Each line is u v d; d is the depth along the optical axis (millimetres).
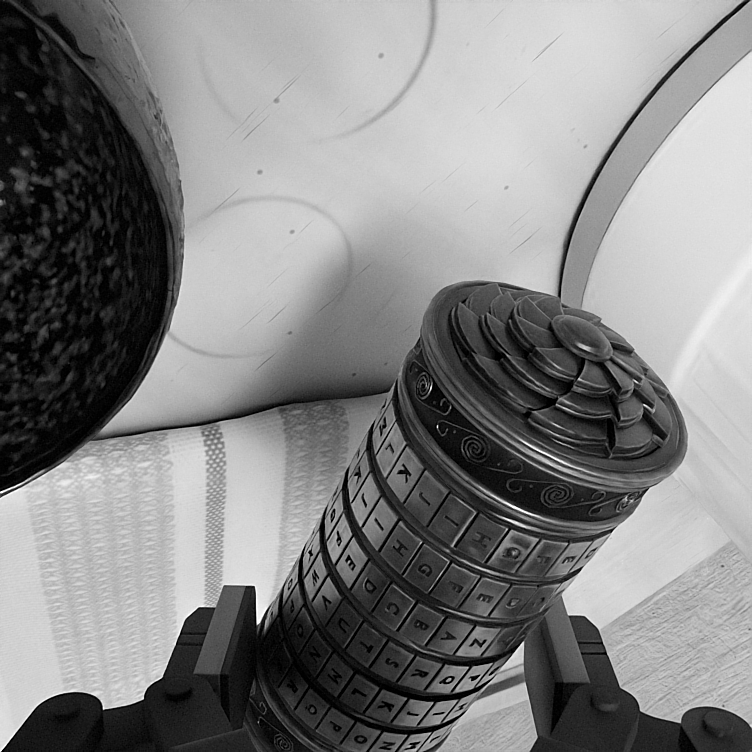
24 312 201
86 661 350
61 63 182
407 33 233
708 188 254
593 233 288
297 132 241
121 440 288
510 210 287
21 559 298
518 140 269
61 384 188
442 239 285
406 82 242
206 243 256
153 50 213
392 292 294
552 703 183
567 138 275
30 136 195
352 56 232
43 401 188
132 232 181
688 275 259
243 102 230
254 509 317
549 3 241
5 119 193
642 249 271
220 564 333
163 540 311
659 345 273
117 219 186
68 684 355
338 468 318
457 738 690
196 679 178
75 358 189
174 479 293
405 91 244
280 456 304
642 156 270
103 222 190
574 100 266
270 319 284
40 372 192
